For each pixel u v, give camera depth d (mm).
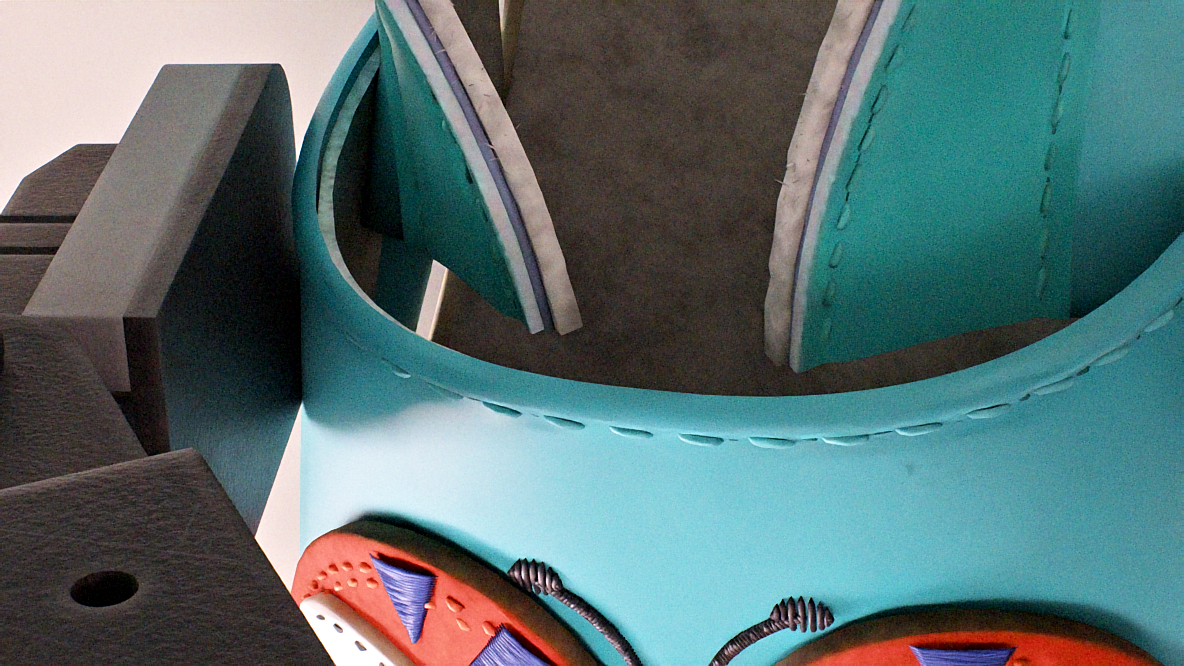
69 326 137
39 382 129
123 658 99
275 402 167
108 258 143
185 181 151
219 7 199
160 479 110
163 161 154
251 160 160
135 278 141
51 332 134
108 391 128
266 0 198
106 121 206
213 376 150
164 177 152
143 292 139
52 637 100
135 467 111
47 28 205
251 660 99
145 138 157
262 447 163
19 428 125
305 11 197
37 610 102
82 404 127
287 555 216
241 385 157
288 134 171
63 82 206
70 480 111
